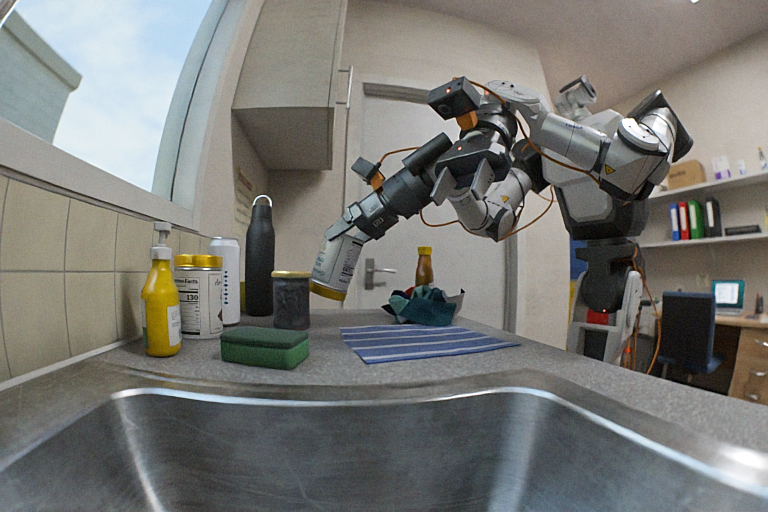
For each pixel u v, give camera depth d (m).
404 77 1.406
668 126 0.332
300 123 0.822
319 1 0.734
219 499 0.184
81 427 0.104
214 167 0.640
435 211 1.494
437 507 0.219
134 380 0.190
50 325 0.154
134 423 0.163
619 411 0.152
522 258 1.481
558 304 1.537
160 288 0.278
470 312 1.515
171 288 0.295
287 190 1.291
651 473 0.091
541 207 1.530
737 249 0.983
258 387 0.229
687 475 0.064
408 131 1.481
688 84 1.141
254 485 0.194
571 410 0.180
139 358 0.252
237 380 0.247
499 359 0.332
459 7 1.391
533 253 1.509
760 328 0.560
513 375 0.266
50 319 0.155
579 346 0.614
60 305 0.174
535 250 1.512
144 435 0.167
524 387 0.233
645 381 0.192
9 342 0.090
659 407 0.139
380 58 1.386
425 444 0.224
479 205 0.637
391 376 0.287
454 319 0.649
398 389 0.247
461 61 1.475
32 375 0.112
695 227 1.273
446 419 0.229
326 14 0.738
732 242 1.030
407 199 0.528
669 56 1.103
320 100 0.731
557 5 1.155
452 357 0.352
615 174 0.350
